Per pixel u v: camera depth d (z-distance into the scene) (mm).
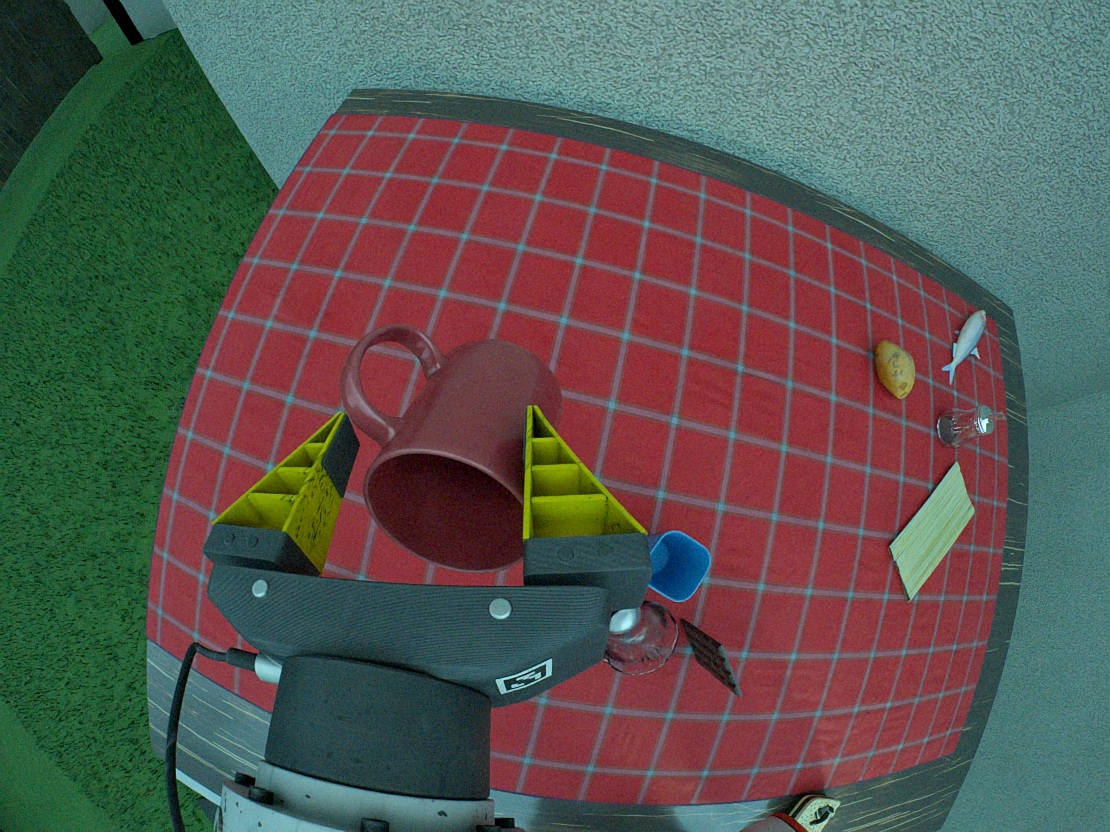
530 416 171
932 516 536
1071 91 214
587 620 98
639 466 526
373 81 689
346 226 568
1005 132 373
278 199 572
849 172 647
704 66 549
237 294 530
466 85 691
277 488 147
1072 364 757
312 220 567
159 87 1658
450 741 77
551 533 148
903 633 497
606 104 687
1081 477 822
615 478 520
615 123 656
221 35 506
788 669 478
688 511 518
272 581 100
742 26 452
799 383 571
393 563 474
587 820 410
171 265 1335
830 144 606
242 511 132
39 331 1187
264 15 483
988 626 507
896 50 371
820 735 454
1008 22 208
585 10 495
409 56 624
